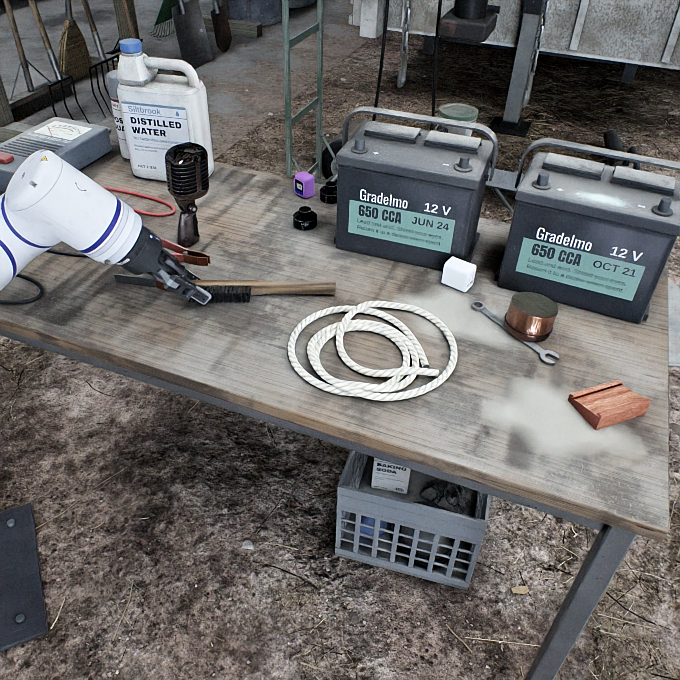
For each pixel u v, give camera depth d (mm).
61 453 1818
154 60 1335
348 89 4149
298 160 3321
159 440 1864
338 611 1487
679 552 1628
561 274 1119
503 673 1391
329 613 1483
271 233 1314
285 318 1101
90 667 1378
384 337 1070
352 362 1003
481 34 1786
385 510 1425
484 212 2953
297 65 4484
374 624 1466
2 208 922
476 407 952
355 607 1496
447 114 3339
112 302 1123
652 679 1390
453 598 1519
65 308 1106
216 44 4554
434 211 1150
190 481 1756
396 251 1229
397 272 1218
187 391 1064
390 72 4430
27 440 1851
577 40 3380
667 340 1085
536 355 1045
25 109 3646
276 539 1627
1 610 1455
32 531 1611
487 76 4421
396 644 1433
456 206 1130
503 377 1003
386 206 1177
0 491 1715
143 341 1045
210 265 1219
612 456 887
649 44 3283
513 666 1403
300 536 1635
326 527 1657
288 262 1234
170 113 1356
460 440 902
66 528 1634
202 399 1062
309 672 1382
